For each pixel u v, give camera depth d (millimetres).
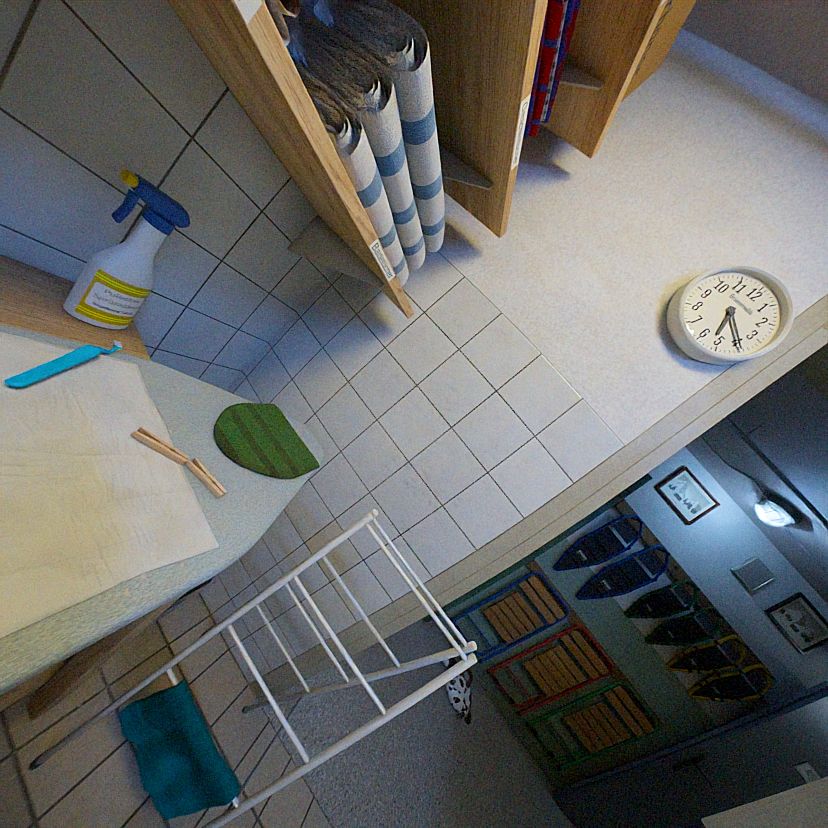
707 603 1428
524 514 589
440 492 646
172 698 413
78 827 432
